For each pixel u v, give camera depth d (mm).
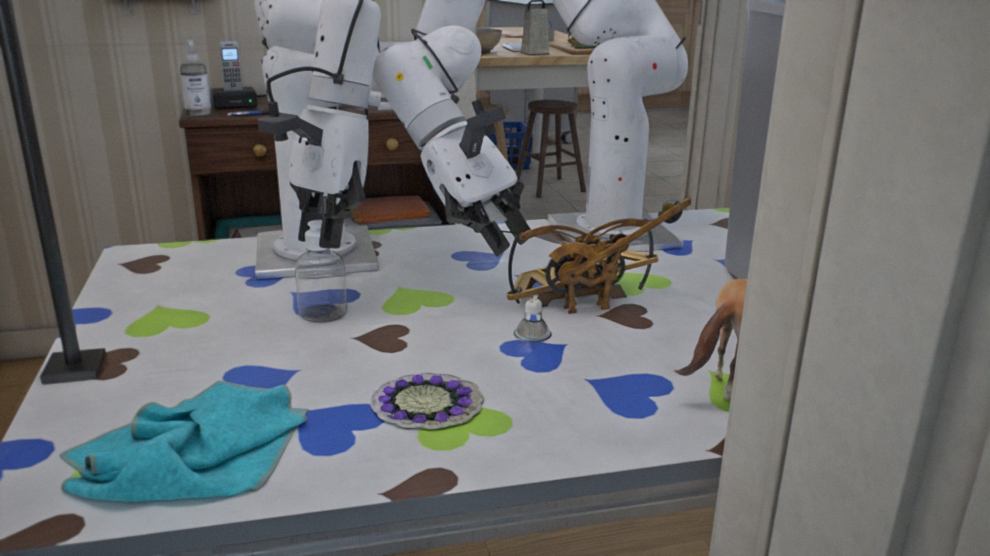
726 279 1279
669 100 6572
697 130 3049
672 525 1976
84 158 2511
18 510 750
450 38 1153
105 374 980
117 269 1277
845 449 468
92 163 2522
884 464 437
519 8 5068
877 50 416
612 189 1382
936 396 408
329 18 1031
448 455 841
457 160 1101
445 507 789
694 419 910
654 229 1447
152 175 2580
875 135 423
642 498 868
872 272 434
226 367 1000
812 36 535
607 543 1915
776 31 1099
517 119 5321
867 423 448
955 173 375
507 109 4217
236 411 850
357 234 1399
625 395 955
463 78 1183
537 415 913
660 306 1183
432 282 1250
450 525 823
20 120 866
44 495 771
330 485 792
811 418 496
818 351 484
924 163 392
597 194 1398
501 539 1922
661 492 871
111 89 2459
